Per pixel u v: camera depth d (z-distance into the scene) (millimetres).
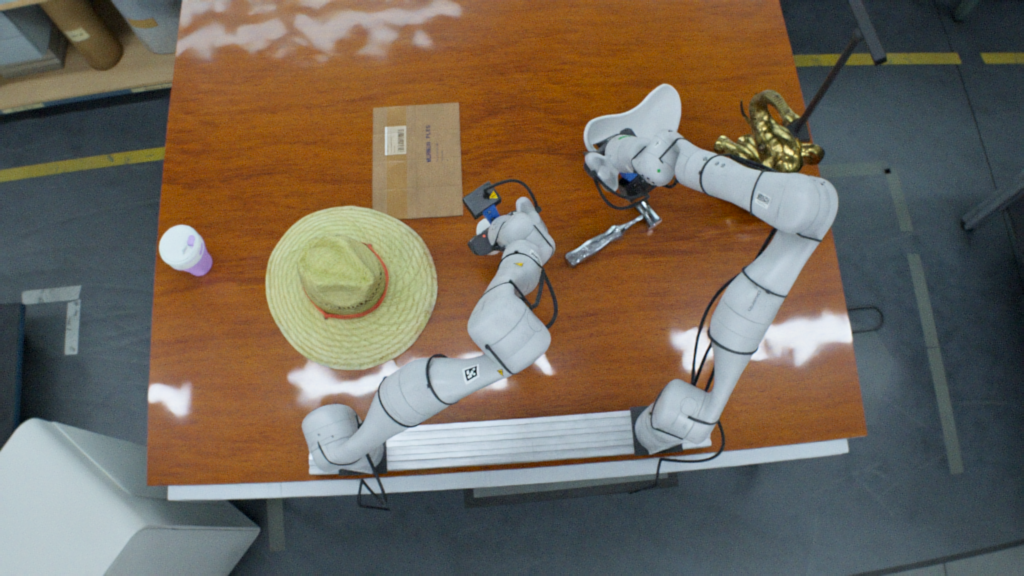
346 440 1347
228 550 2189
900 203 2702
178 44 2000
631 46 1986
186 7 2035
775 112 1931
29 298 2609
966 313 2582
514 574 2352
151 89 2669
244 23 2015
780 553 2362
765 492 2418
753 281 1248
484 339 1138
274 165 1893
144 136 2789
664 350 1757
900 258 2642
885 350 2546
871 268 2631
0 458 1587
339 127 1921
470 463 1658
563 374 1743
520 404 1724
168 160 1900
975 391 2502
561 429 1678
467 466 1686
